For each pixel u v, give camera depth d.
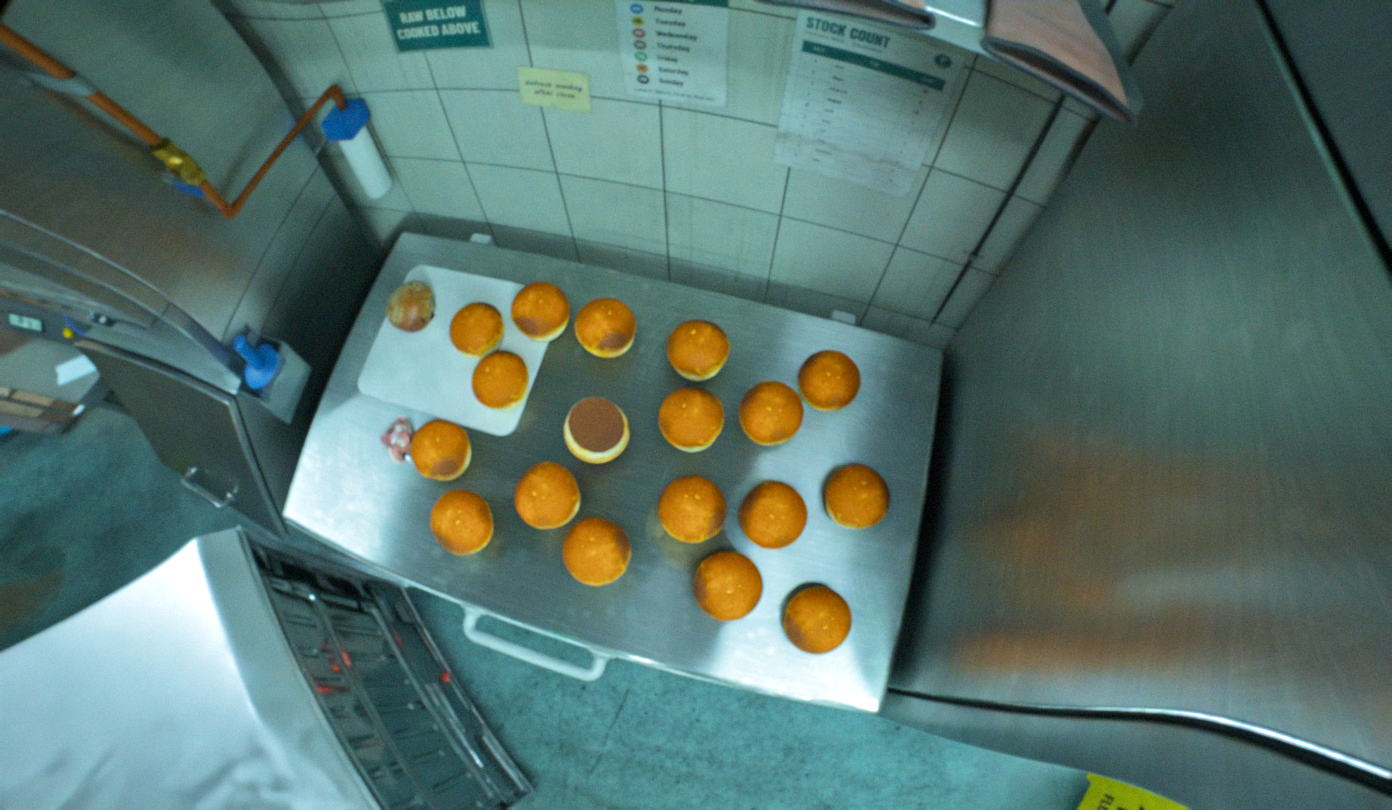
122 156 0.559
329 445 0.988
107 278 0.573
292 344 1.054
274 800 0.646
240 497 1.073
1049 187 0.768
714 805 1.515
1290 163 0.279
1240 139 0.320
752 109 0.813
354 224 1.164
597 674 0.892
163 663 0.707
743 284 1.242
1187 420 0.374
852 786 1.541
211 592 0.761
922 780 1.541
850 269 1.105
